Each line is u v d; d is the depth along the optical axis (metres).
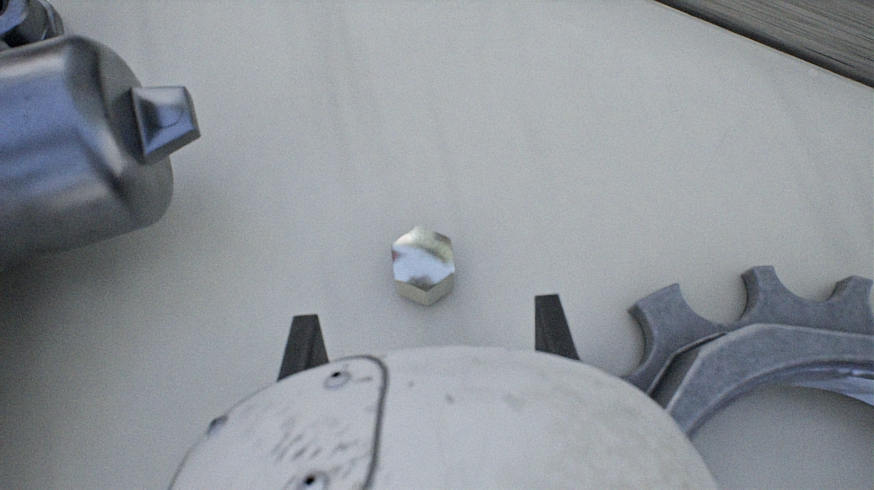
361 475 0.062
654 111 0.162
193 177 0.156
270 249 0.150
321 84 0.166
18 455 0.135
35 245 0.112
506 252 0.149
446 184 0.155
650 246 0.150
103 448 0.135
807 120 0.161
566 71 0.166
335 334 0.143
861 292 0.138
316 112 0.162
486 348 0.081
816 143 0.158
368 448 0.065
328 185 0.155
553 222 0.151
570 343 0.098
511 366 0.076
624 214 0.152
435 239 0.134
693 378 0.116
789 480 0.131
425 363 0.076
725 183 0.155
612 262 0.148
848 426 0.135
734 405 0.136
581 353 0.141
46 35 0.156
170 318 0.144
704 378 0.116
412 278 0.131
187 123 0.120
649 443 0.071
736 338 0.118
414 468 0.062
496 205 0.153
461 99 0.164
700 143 0.159
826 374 0.120
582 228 0.151
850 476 0.131
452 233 0.151
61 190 0.105
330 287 0.146
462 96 0.164
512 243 0.150
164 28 0.172
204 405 0.138
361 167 0.157
